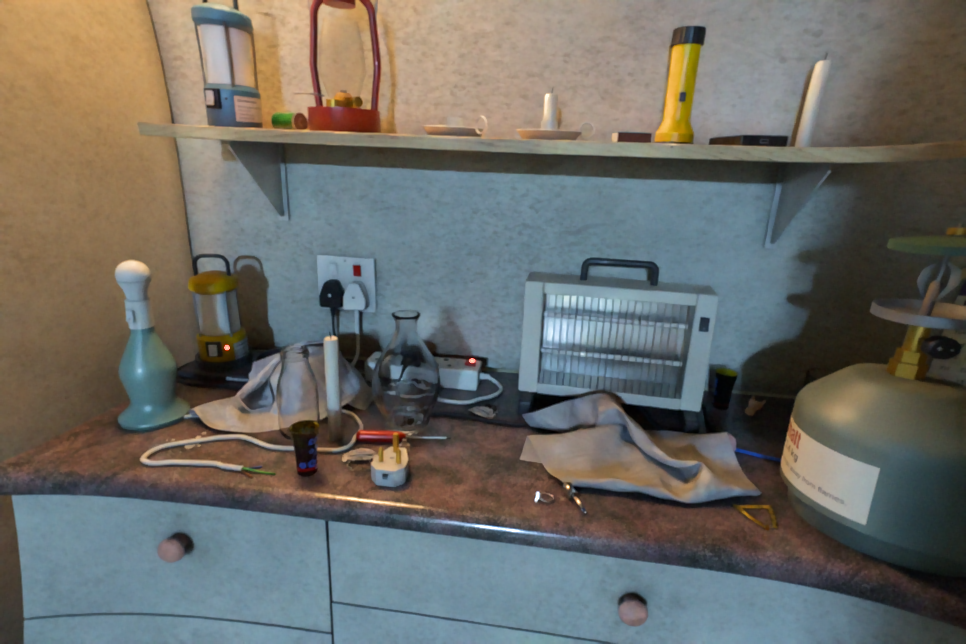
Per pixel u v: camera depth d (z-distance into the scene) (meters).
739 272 1.046
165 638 0.873
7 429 0.859
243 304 1.216
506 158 1.045
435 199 1.087
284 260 1.171
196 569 0.827
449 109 1.033
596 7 0.950
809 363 1.079
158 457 0.810
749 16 0.925
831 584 0.653
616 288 0.916
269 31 1.039
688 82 0.882
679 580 0.714
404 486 0.761
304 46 1.037
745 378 1.105
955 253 0.599
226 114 0.939
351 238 1.136
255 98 0.962
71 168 0.912
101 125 0.960
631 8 0.943
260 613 0.836
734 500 0.761
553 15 0.963
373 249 1.136
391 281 1.151
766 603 0.705
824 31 0.919
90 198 0.944
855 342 1.055
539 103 1.008
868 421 0.643
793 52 0.931
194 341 1.227
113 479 0.768
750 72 0.947
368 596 0.797
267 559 0.803
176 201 1.137
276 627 0.840
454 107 1.031
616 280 0.971
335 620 0.819
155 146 1.073
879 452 0.629
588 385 0.994
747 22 0.927
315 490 0.745
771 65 0.940
